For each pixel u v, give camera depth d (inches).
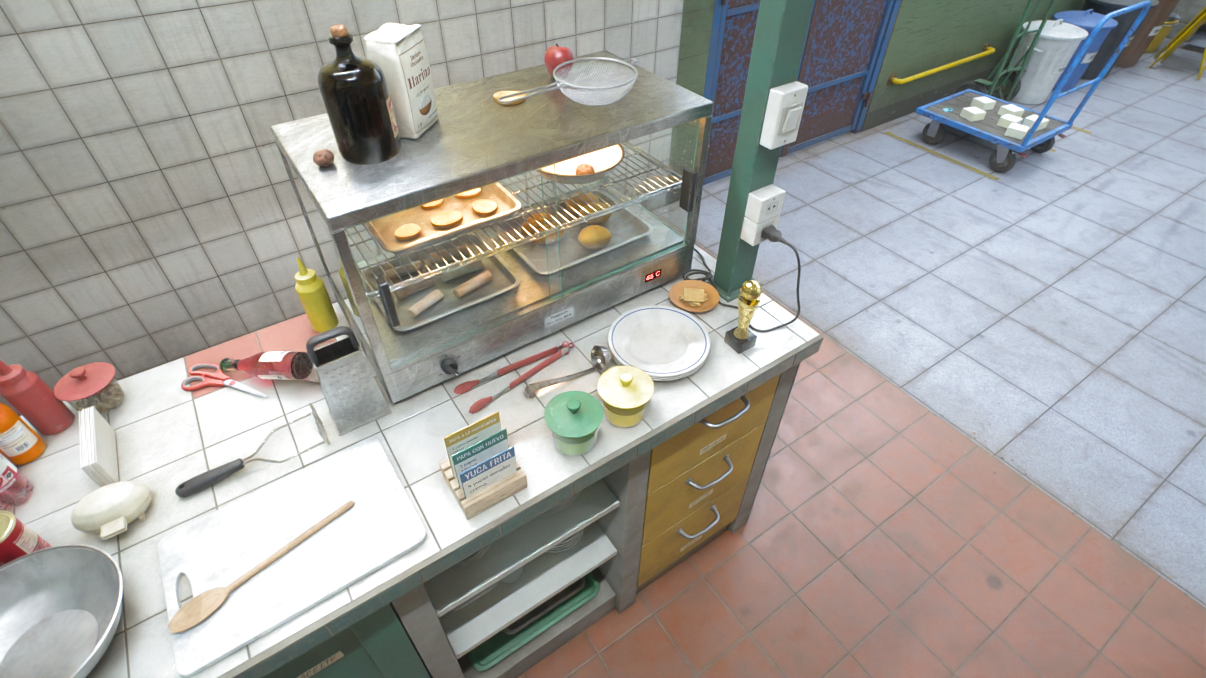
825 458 86.51
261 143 83.06
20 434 43.04
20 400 43.43
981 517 79.52
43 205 73.27
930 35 159.94
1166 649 67.37
